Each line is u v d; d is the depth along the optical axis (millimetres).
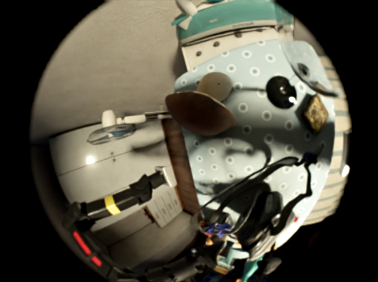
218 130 122
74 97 241
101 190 792
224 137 178
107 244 659
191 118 107
